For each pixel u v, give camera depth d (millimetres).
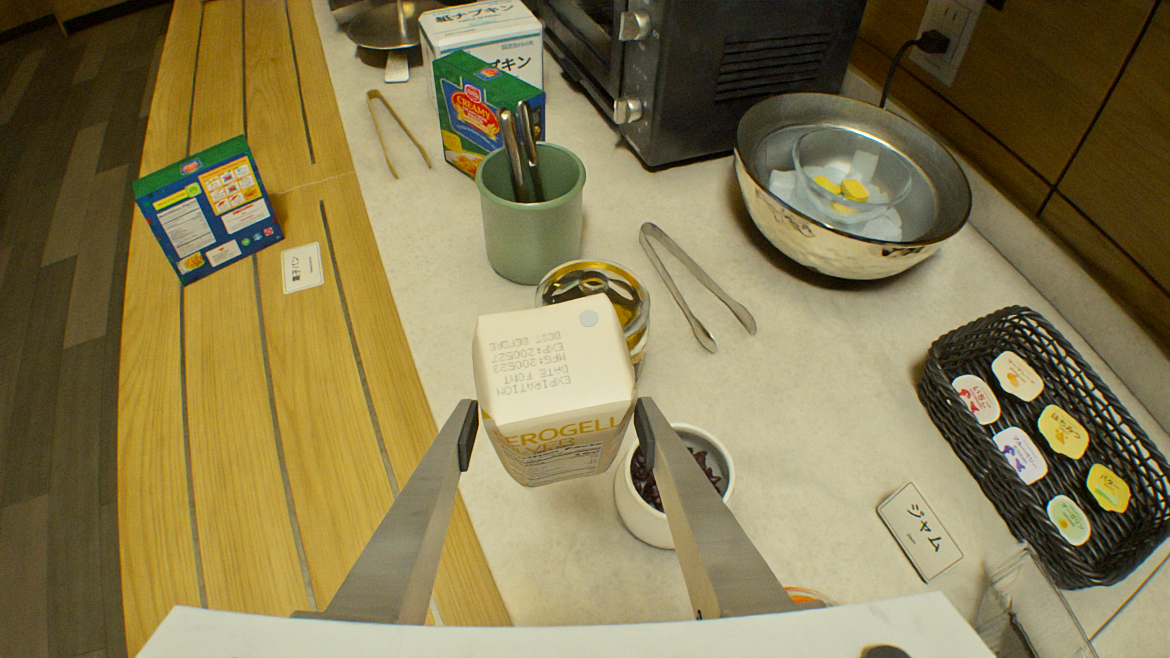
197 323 615
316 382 576
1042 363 527
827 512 457
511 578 421
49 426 1375
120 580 1149
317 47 1009
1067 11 494
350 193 752
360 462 526
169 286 647
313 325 619
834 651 69
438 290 588
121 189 1999
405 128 739
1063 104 535
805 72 669
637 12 579
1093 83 496
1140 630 380
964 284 619
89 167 2092
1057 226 587
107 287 1694
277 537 476
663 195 686
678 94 627
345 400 565
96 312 1629
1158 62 428
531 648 72
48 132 2271
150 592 434
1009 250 639
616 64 682
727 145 710
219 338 604
